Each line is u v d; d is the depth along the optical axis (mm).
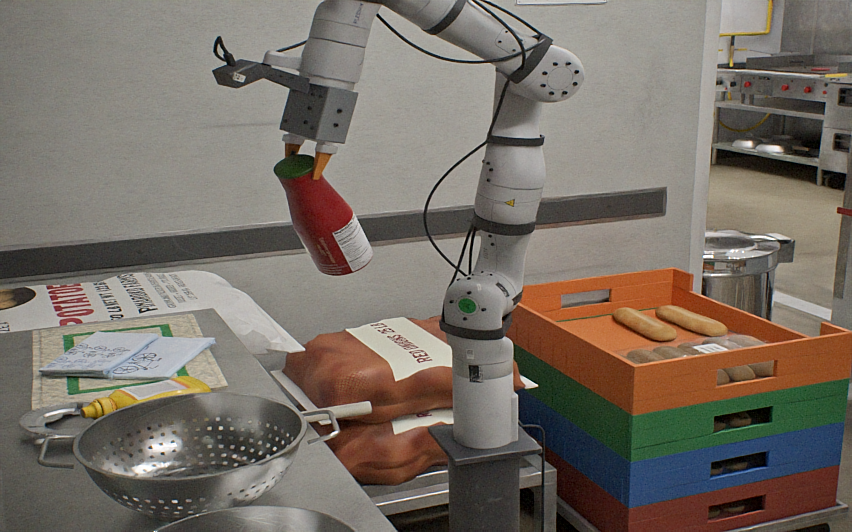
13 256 2284
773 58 7864
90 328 1782
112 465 1176
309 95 1276
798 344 2275
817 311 4370
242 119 2386
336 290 2603
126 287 2172
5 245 2278
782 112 7421
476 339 1558
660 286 2902
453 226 2662
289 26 2362
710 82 2827
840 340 2317
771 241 3371
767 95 7595
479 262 1605
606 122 2744
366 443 2267
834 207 6522
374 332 2461
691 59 2782
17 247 2285
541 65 1374
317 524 991
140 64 2268
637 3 2671
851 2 7714
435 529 2619
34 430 1323
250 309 2088
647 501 2251
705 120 2858
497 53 1349
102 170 2305
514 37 1303
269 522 1006
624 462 2223
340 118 1273
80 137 2268
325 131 1265
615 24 2666
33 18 2163
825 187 7205
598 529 2398
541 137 1490
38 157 2248
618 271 2904
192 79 2318
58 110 2235
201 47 2304
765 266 3225
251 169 2429
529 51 1361
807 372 2311
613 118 2748
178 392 1400
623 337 2674
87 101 2251
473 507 1648
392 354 2305
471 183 2652
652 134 2808
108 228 2349
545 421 2536
